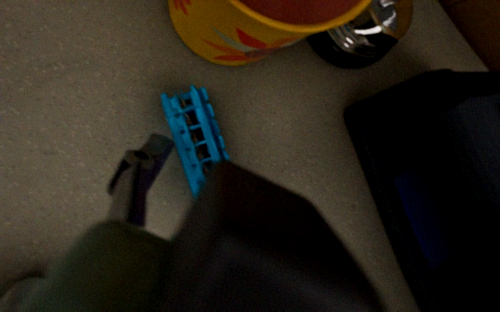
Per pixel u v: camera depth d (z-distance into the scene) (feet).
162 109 0.601
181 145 0.541
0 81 0.523
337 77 0.739
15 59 0.532
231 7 0.328
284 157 0.675
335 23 0.354
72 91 0.554
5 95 0.523
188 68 0.625
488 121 0.436
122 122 0.576
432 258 0.705
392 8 0.623
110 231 0.170
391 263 0.736
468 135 0.445
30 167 0.524
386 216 0.708
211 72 0.640
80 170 0.547
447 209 0.735
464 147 0.453
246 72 0.665
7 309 0.443
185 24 0.507
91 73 0.567
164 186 0.589
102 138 0.563
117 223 0.180
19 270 0.513
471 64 0.886
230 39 0.434
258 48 0.451
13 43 0.534
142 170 0.333
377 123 0.697
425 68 0.832
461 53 0.878
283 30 0.336
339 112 0.732
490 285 0.737
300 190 0.679
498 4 0.805
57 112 0.544
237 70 0.659
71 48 0.560
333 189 0.706
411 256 0.689
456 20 0.895
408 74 0.811
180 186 0.598
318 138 0.707
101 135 0.563
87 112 0.559
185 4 0.445
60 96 0.548
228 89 0.648
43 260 0.521
